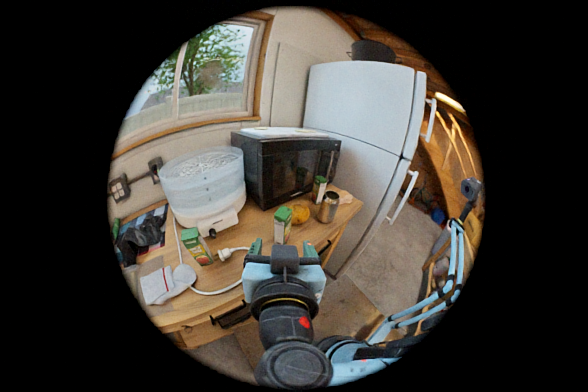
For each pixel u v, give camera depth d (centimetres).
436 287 59.1
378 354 7.8
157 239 27.6
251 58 49.3
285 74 58.5
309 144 47.6
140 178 31.0
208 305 19.4
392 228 180.2
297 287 10.1
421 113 31.1
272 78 56.7
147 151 30.6
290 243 39.8
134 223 27.4
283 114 75.1
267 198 46.6
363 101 50.3
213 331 44.3
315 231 45.2
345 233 87.9
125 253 13.2
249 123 65.2
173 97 33.5
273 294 9.1
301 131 53.4
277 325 6.6
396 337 19.0
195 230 24.0
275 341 5.2
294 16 27.6
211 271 27.2
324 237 43.2
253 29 32.6
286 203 56.9
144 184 34.6
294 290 9.6
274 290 9.5
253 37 37.8
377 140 53.7
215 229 35.0
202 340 34.6
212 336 40.7
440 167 165.3
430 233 169.4
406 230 176.9
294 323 7.0
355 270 120.5
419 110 31.2
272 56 46.7
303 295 9.4
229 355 38.7
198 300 19.4
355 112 56.3
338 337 22.8
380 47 30.0
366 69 39.5
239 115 67.2
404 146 44.9
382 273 114.6
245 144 43.8
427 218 212.9
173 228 34.6
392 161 51.3
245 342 21.4
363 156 62.7
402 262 124.1
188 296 19.0
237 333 23.5
